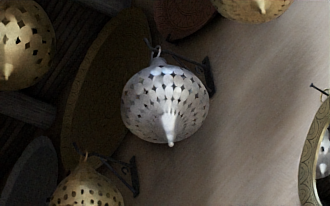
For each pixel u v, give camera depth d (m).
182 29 2.221
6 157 3.021
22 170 2.900
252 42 1.920
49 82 2.826
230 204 1.781
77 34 2.715
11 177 2.933
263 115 1.786
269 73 1.819
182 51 2.198
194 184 1.930
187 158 1.996
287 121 1.706
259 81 1.842
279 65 1.797
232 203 1.776
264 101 1.800
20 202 2.815
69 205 2.089
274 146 1.716
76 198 1.943
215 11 2.074
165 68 1.797
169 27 2.285
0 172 3.065
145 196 2.110
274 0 1.652
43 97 2.865
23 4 2.220
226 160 1.850
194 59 2.128
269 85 1.804
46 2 2.625
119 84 2.447
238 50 1.960
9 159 3.029
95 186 1.967
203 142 1.958
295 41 1.775
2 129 2.935
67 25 2.688
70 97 2.700
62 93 2.841
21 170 2.908
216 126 1.932
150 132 1.823
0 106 2.755
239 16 1.677
